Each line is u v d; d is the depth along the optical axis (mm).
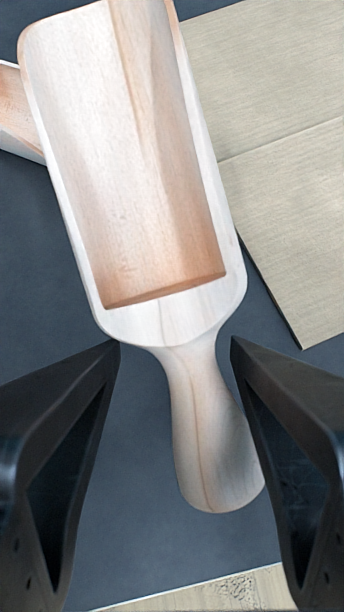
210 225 140
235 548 188
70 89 142
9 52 304
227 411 126
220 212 114
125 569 186
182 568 186
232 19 303
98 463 203
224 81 282
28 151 226
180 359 123
